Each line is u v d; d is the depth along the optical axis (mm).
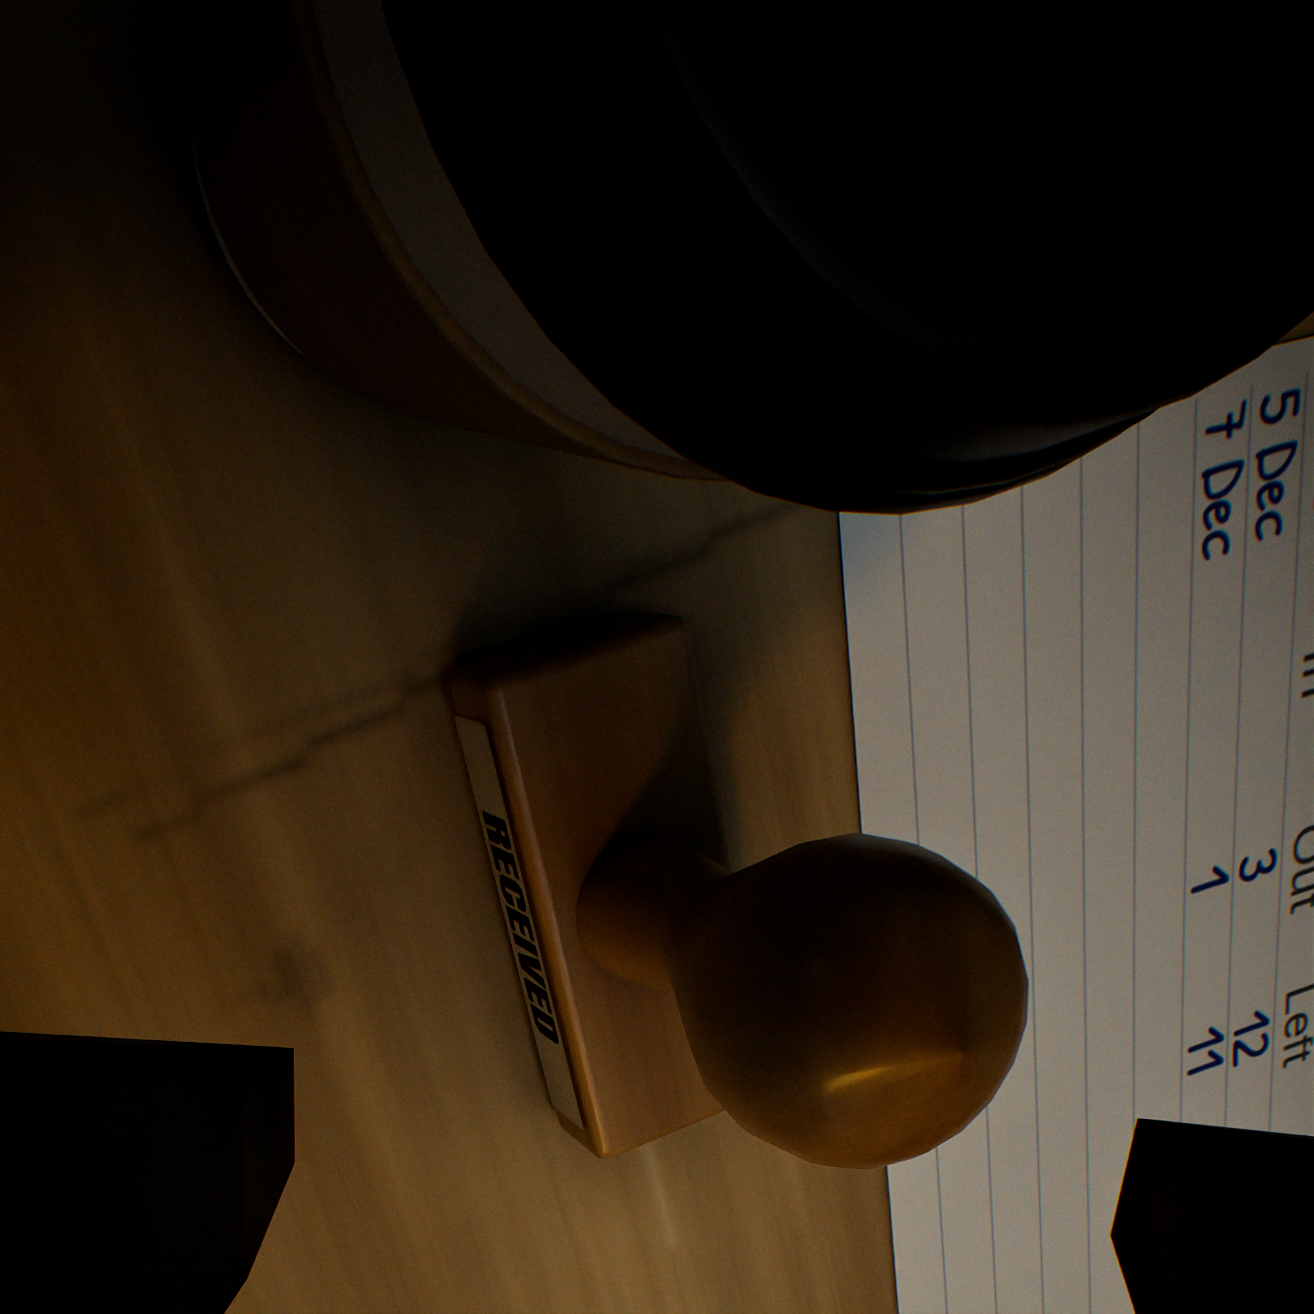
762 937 140
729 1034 142
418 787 191
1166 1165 112
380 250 102
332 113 98
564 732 177
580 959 188
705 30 71
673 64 72
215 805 182
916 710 212
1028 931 233
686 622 196
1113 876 235
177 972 188
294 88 101
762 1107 143
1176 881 240
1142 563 217
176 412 167
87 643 171
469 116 79
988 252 81
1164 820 235
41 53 152
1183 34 82
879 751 212
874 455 91
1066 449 96
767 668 202
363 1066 201
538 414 109
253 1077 113
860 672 207
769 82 73
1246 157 85
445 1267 216
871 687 208
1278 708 235
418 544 181
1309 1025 261
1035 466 96
